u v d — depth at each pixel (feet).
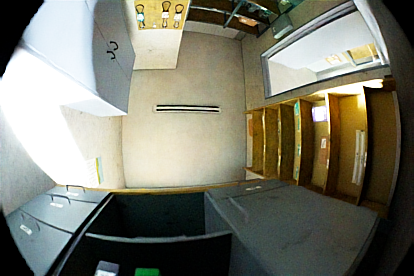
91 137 3.731
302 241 0.968
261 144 7.379
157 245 1.189
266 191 2.442
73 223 0.894
